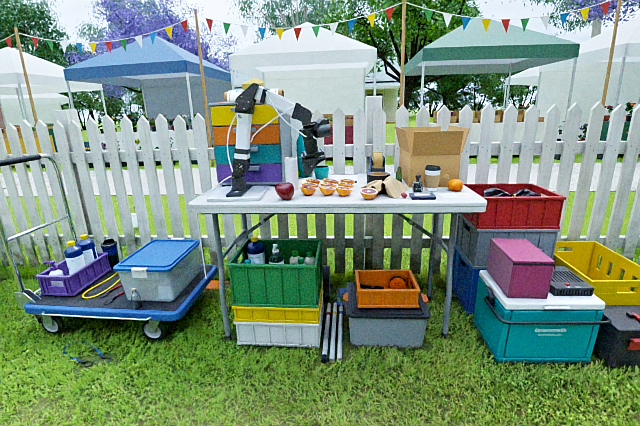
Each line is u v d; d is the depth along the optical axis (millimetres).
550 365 1345
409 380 1306
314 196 1371
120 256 2209
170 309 1518
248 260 1549
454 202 1226
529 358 1351
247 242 1674
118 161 2013
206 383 1324
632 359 1284
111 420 1158
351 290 1623
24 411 1189
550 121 1736
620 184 1795
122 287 1723
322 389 1282
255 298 1462
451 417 1139
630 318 1318
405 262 2317
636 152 1739
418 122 1798
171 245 1780
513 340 1330
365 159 1980
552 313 1280
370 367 1369
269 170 1551
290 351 1485
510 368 1328
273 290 1442
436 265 2029
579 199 1839
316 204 1272
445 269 2189
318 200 1308
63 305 1563
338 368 1387
